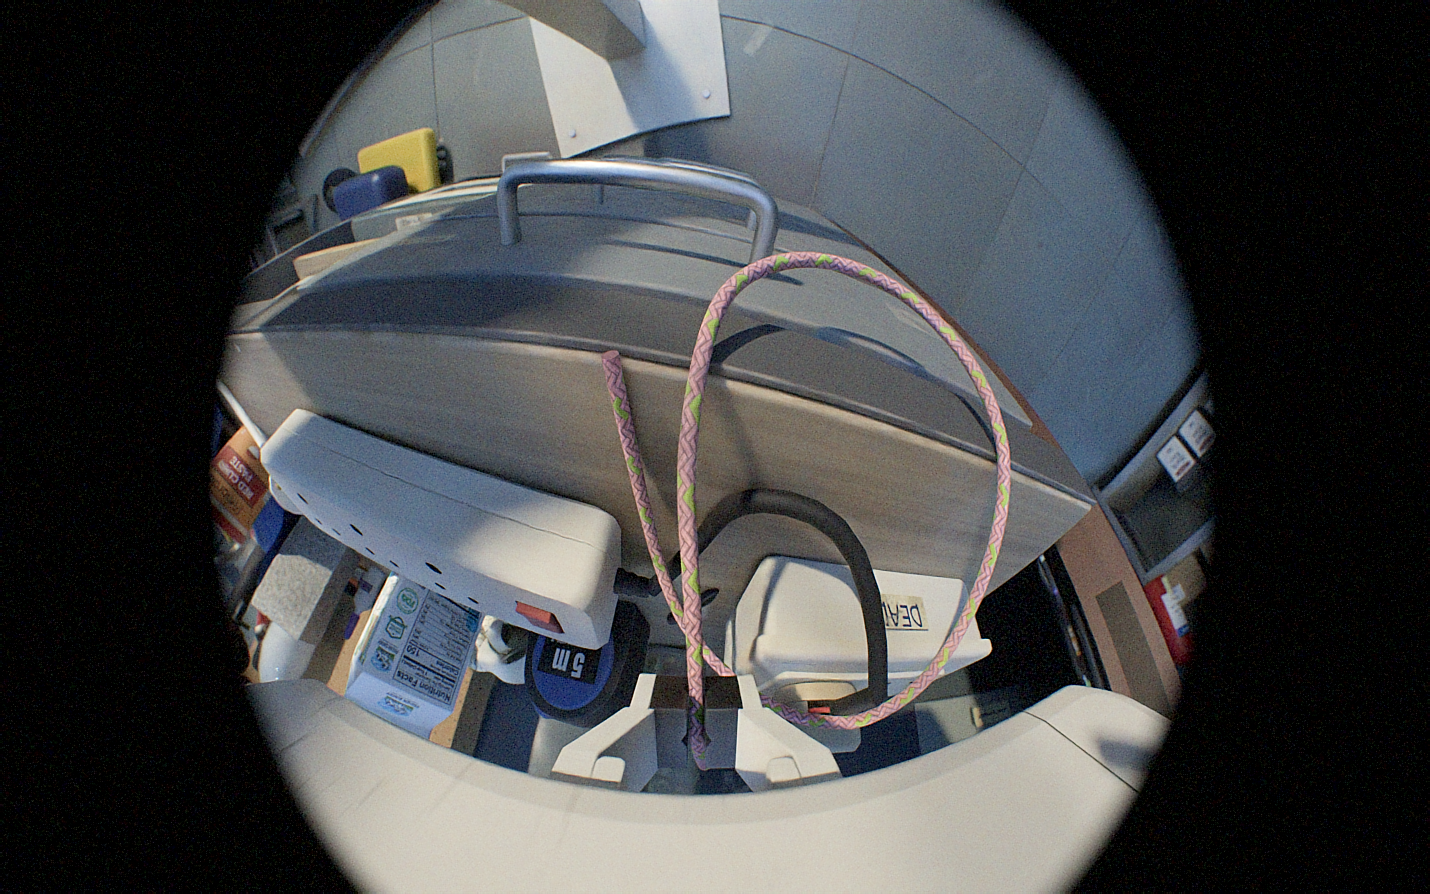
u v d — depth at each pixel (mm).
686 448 69
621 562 143
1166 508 789
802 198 645
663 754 67
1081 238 484
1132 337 587
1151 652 62
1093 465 1033
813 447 86
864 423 79
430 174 501
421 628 130
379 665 102
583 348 72
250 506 95
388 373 76
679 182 103
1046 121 339
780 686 126
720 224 201
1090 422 882
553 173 98
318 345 65
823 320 111
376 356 71
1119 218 387
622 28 320
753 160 597
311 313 64
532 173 97
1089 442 954
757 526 113
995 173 480
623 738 56
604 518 106
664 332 78
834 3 326
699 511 110
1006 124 391
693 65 447
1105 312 584
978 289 698
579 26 277
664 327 80
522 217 157
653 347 72
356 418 91
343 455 82
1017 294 669
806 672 114
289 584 148
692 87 481
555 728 336
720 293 73
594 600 92
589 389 79
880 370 92
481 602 108
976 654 106
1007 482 76
